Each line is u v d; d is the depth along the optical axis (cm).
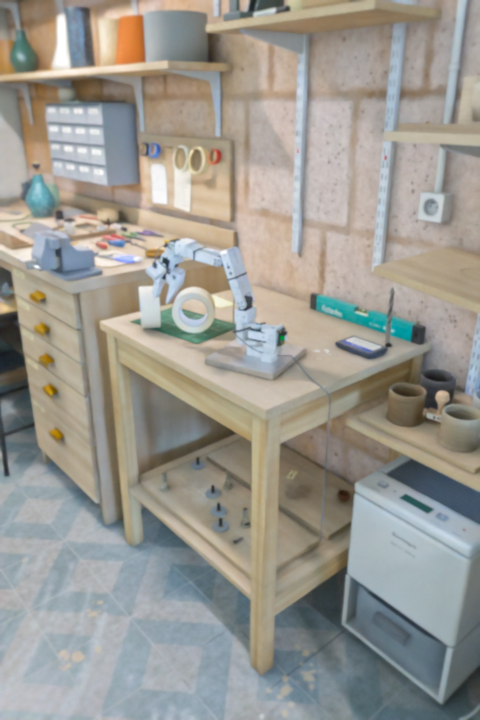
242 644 166.8
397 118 152.0
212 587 186.4
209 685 155.0
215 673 158.3
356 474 196.6
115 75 224.2
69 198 302.6
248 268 212.2
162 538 207.3
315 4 133.0
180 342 159.4
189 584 187.5
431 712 148.1
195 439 229.1
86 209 291.4
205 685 155.0
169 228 240.2
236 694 152.7
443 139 111.2
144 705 149.9
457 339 155.0
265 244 202.2
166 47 182.8
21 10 295.7
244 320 143.7
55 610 178.0
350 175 167.9
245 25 148.7
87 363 189.1
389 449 173.6
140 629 171.5
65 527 212.8
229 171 203.5
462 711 148.3
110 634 169.9
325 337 162.6
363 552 152.7
